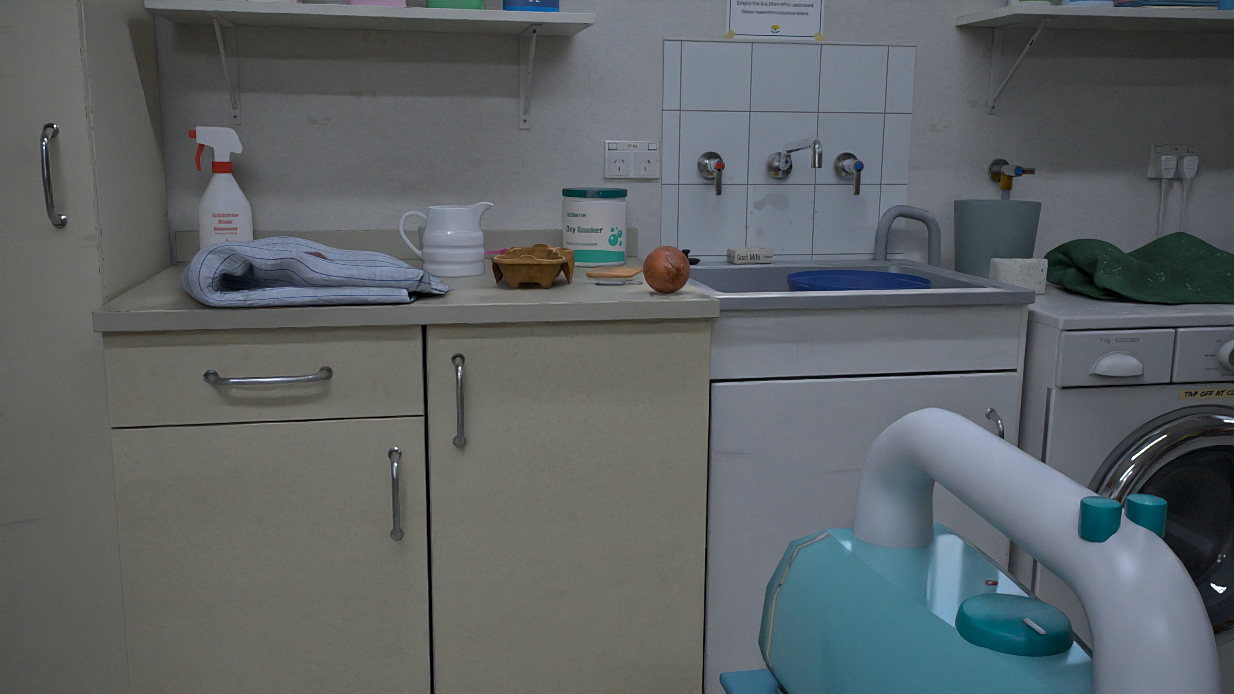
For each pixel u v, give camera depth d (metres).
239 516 1.636
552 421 1.705
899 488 0.490
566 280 1.894
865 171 2.352
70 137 1.569
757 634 1.926
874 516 0.499
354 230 2.153
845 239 2.372
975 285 2.019
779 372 1.863
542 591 1.754
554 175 2.227
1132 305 2.005
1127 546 0.339
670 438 1.749
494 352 1.667
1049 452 1.914
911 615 0.434
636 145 2.241
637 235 2.267
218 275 1.535
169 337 1.569
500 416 1.687
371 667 1.720
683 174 2.274
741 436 1.851
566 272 1.820
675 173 2.270
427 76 2.143
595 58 2.201
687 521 1.782
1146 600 0.327
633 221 2.278
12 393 1.617
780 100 2.286
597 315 1.657
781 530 1.898
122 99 1.767
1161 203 2.487
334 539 1.671
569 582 1.760
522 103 2.184
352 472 1.658
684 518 1.780
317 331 1.609
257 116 2.095
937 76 2.351
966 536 1.973
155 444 1.593
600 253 2.076
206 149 2.088
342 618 1.697
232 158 2.100
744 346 1.841
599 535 1.756
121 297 1.645
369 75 2.121
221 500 1.626
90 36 1.594
